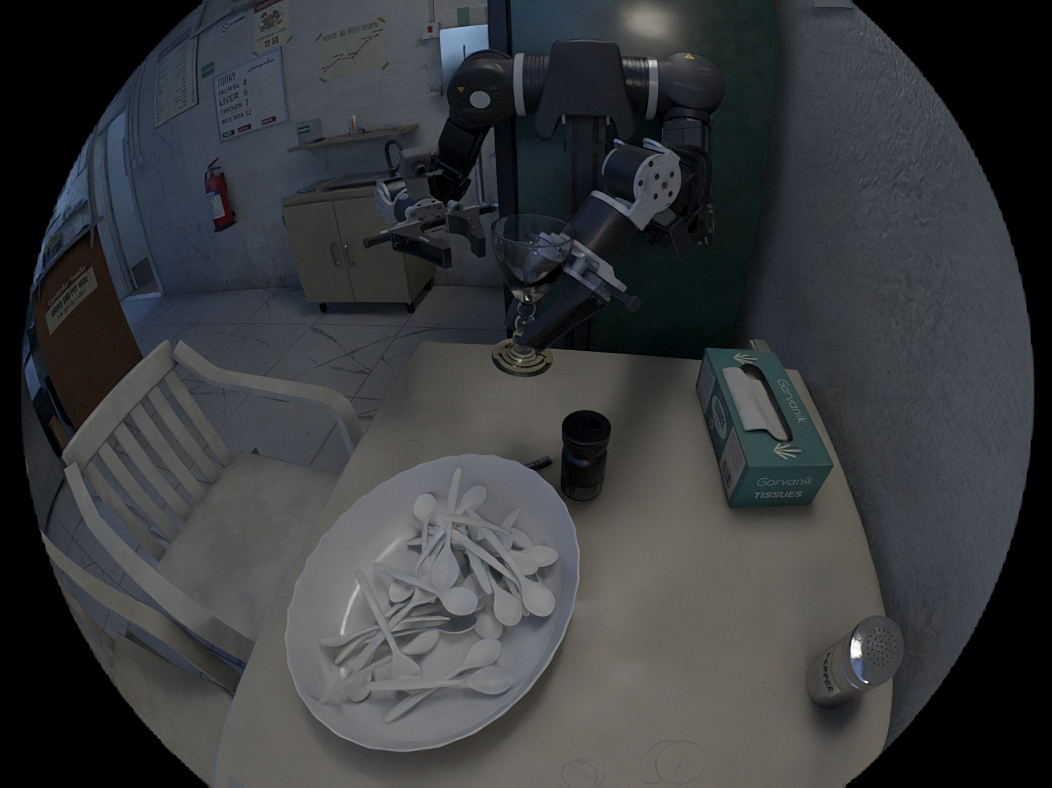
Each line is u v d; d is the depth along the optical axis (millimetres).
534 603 381
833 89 493
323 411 1789
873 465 469
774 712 290
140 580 481
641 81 506
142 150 2166
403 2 1606
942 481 318
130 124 1975
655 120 748
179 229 2634
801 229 716
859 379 524
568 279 394
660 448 563
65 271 1327
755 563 421
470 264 2565
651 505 494
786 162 753
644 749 286
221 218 2384
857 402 527
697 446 563
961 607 218
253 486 923
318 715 259
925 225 344
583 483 479
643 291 994
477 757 287
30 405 1026
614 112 536
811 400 624
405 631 365
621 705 321
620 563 438
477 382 685
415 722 307
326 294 2349
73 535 1127
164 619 457
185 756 362
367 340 2220
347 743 287
